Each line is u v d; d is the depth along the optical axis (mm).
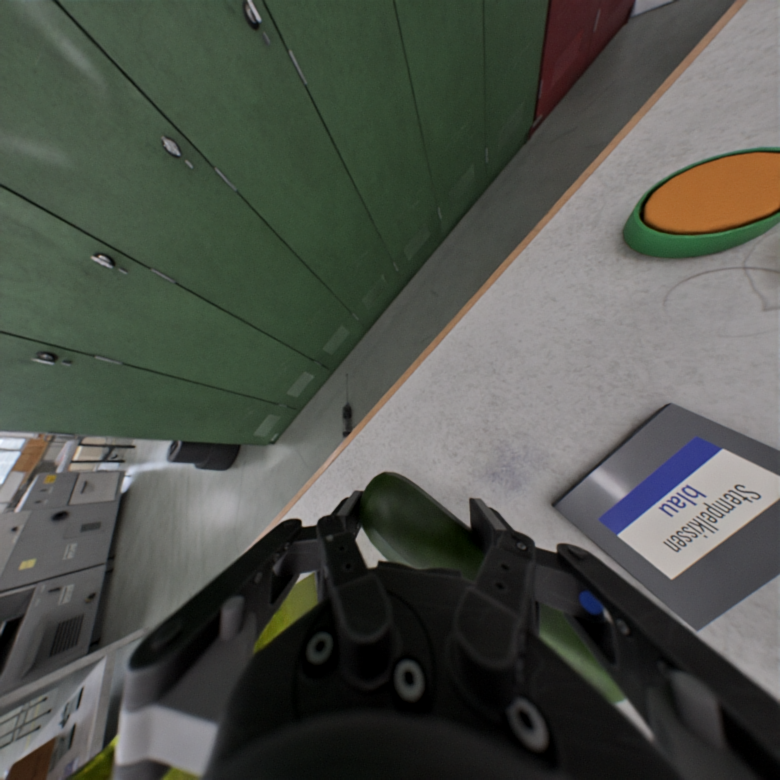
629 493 142
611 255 203
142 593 1854
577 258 218
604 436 166
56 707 1996
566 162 1064
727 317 153
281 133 646
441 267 1272
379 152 823
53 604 1946
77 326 640
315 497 295
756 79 189
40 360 618
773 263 150
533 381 203
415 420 254
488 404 217
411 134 850
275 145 653
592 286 203
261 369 1095
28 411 689
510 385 212
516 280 245
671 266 178
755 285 151
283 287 916
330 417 1349
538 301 225
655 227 174
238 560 71
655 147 214
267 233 772
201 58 501
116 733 1433
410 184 968
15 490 5403
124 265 622
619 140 235
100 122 478
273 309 947
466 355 247
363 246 1015
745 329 147
